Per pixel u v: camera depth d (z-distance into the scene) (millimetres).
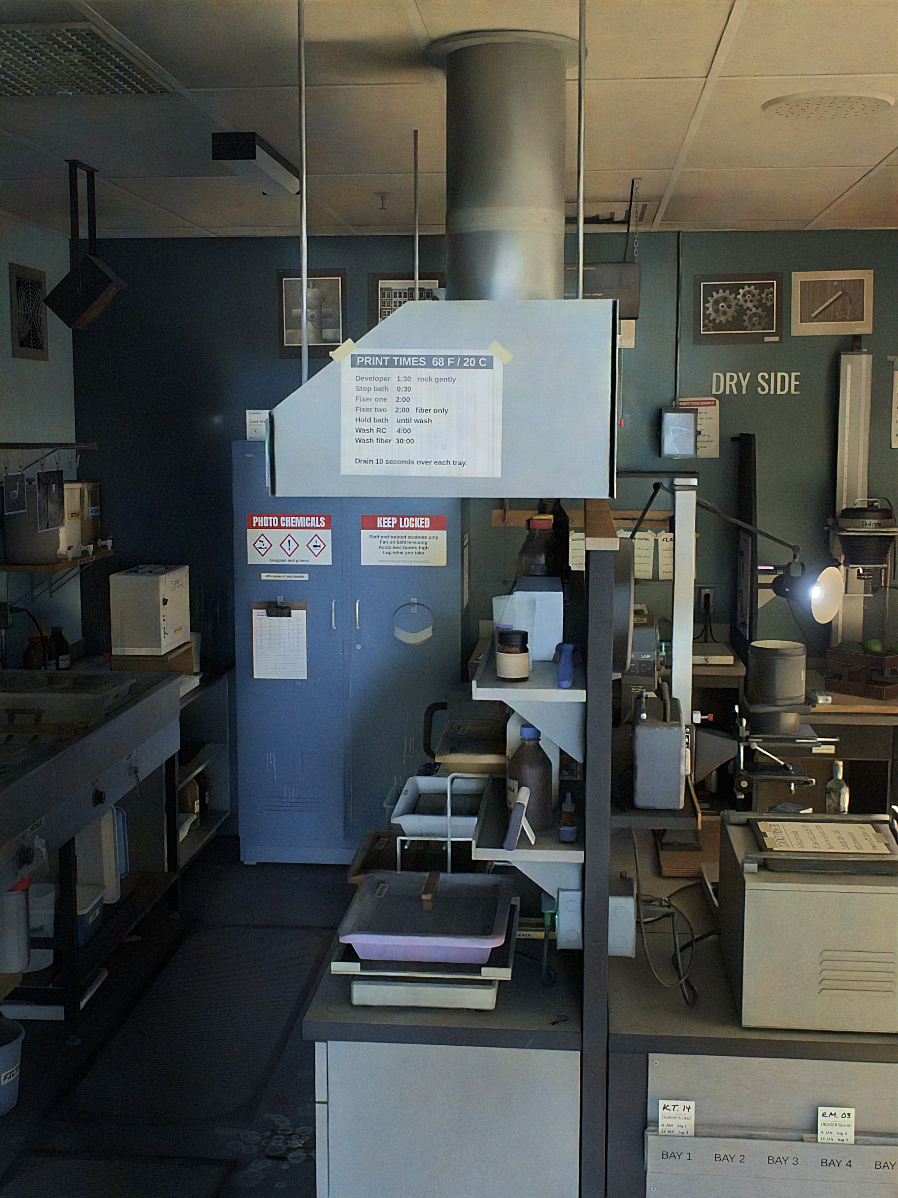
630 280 4557
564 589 3187
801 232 5885
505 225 2940
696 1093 2323
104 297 4412
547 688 2276
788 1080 2306
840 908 2292
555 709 2350
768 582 5636
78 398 6253
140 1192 3460
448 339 2213
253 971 4840
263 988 4696
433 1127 2376
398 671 5802
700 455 6034
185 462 6244
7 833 3708
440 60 3043
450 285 3034
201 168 4458
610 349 2192
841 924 2295
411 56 3074
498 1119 2364
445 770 3762
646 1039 2323
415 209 3857
